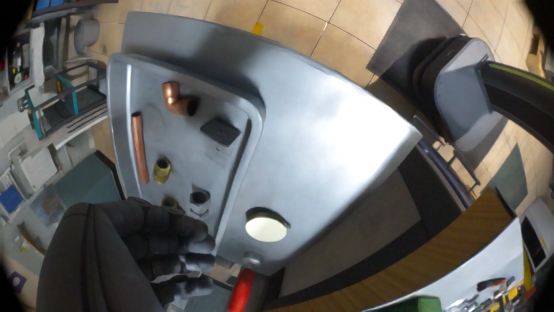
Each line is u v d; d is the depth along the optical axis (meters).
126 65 0.140
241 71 0.138
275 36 0.704
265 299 0.401
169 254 0.079
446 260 0.074
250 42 0.123
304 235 0.236
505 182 0.673
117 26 0.714
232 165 0.189
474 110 0.420
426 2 0.404
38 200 0.662
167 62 0.142
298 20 0.642
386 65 0.656
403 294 0.091
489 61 0.265
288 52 0.123
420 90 0.581
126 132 0.196
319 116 0.146
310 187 0.188
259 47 0.124
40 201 0.695
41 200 0.712
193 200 0.222
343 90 0.130
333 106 0.139
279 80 0.137
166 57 0.139
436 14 0.417
